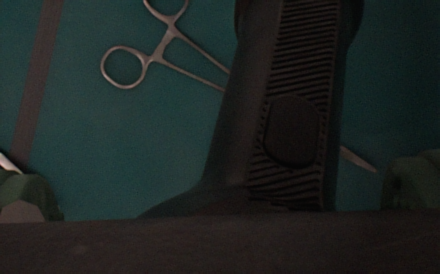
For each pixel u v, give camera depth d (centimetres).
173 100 49.4
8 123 52.1
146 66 49.8
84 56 51.3
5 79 52.5
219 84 48.8
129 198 49.5
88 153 50.5
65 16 51.9
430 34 45.9
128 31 50.7
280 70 13.4
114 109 50.3
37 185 10.4
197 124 48.9
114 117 50.3
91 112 50.7
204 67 49.1
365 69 46.7
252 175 11.4
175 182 48.8
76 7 51.8
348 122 46.6
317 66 13.7
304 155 11.8
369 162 46.0
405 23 46.4
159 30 50.1
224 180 11.6
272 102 12.7
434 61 45.7
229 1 49.2
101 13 51.3
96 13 51.4
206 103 48.9
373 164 46.0
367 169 45.4
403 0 46.5
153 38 50.2
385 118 46.1
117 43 50.8
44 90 51.7
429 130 45.4
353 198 46.1
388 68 46.3
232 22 49.0
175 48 49.8
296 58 13.8
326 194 11.5
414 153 45.5
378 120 46.2
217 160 12.6
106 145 50.2
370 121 46.3
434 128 45.3
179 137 49.1
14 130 51.9
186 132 49.0
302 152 11.8
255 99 12.9
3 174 10.1
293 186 11.4
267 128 12.2
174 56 49.7
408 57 46.1
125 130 50.0
